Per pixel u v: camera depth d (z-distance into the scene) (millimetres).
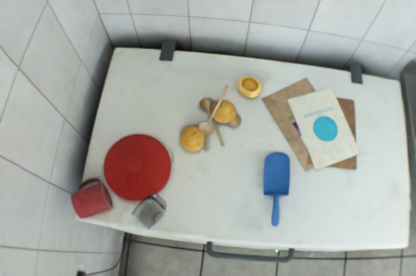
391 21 902
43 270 828
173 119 1026
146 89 1065
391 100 1039
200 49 1242
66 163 981
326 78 1070
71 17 883
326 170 959
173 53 1107
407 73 1101
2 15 561
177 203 936
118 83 1075
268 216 917
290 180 952
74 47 943
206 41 1188
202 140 974
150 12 1060
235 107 1037
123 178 939
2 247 628
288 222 909
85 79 1063
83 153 1115
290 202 929
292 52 1177
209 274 1645
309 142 985
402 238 870
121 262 1671
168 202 937
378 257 1631
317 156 969
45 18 740
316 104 1031
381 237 877
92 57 1095
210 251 905
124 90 1066
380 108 1028
